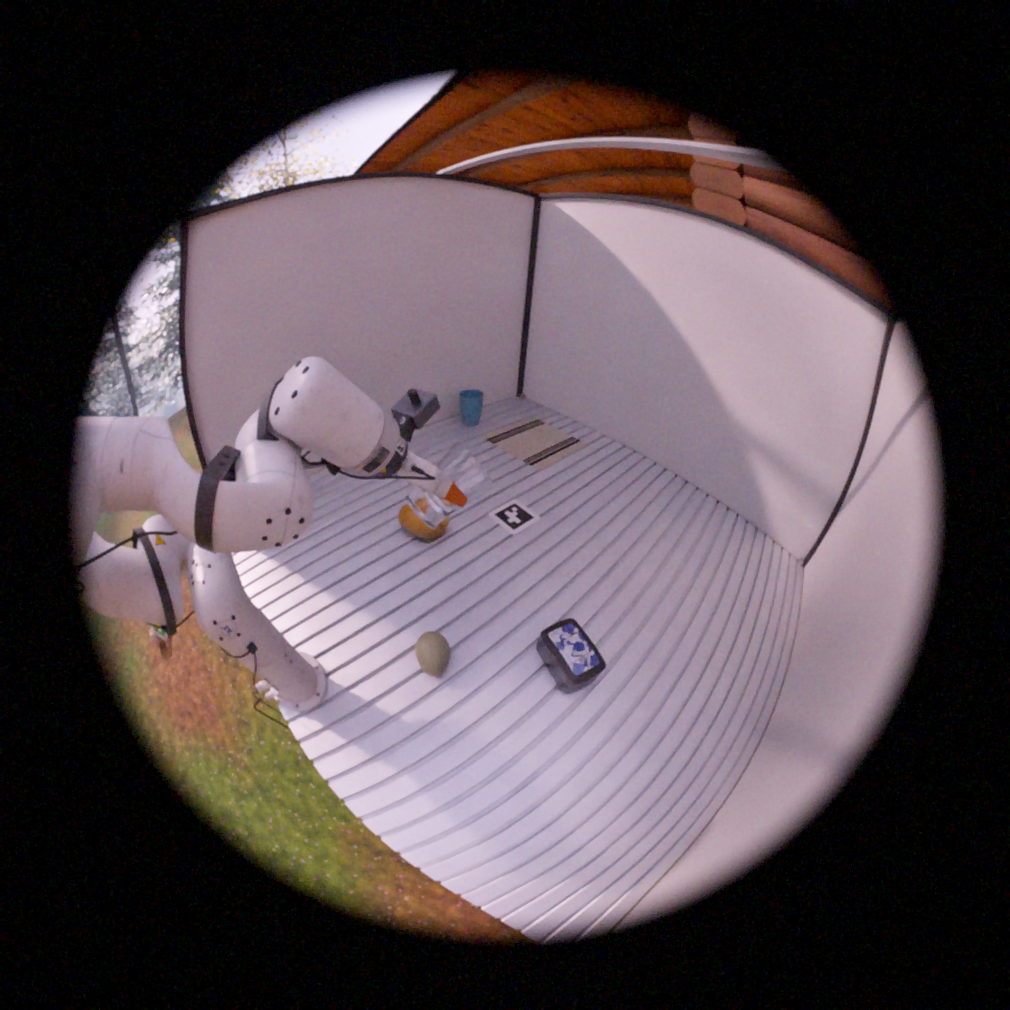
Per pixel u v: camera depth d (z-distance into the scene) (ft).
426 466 1.167
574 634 1.673
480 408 3.680
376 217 1.763
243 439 0.723
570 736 1.385
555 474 3.192
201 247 0.577
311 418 0.727
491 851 0.768
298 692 1.231
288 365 2.165
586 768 1.223
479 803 1.046
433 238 2.338
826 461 1.819
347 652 1.647
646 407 3.322
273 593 1.845
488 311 3.422
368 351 2.710
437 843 0.779
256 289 1.435
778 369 1.937
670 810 0.879
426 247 2.370
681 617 1.985
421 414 1.171
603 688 1.612
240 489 0.562
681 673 1.686
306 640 1.662
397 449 1.102
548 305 3.554
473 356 3.680
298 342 2.114
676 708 1.462
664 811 0.881
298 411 0.687
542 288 3.470
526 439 3.636
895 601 0.377
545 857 0.725
